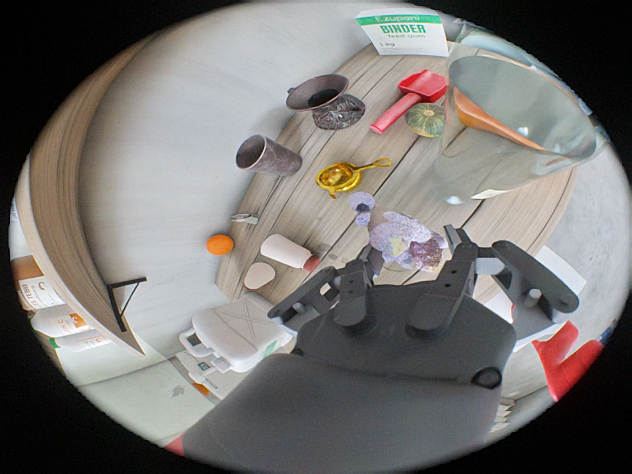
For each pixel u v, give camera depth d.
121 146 0.122
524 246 0.160
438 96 0.151
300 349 0.056
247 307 0.389
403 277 0.268
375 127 0.222
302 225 0.350
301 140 0.320
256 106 0.245
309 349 0.053
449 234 0.093
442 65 0.121
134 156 0.156
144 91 0.071
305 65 0.194
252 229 0.429
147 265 0.318
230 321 0.322
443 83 0.138
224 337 0.268
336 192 0.303
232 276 0.521
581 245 0.306
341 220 0.307
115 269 0.234
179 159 0.233
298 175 0.337
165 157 0.207
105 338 0.124
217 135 0.250
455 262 0.060
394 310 0.058
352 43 0.151
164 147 0.190
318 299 0.100
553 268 0.176
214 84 0.145
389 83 0.199
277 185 0.368
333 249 0.325
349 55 0.197
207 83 0.135
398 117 0.206
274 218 0.385
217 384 0.469
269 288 0.434
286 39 0.099
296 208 0.351
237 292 0.526
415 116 0.164
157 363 0.585
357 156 0.272
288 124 0.330
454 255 0.071
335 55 0.187
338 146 0.285
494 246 0.060
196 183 0.303
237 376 0.574
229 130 0.259
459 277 0.051
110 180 0.144
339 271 0.117
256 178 0.399
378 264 0.124
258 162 0.242
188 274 0.468
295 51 0.143
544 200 0.128
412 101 0.176
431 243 0.110
